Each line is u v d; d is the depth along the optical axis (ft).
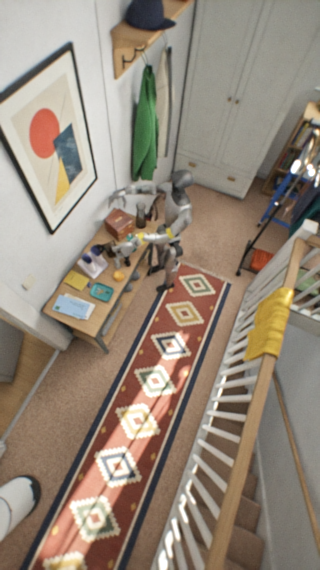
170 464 6.495
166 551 5.286
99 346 6.927
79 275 5.616
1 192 3.220
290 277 5.316
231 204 10.219
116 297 5.490
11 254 3.847
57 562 5.608
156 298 8.351
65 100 3.523
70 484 6.203
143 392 7.153
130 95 5.102
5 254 3.731
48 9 2.782
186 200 5.229
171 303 8.306
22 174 3.322
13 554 5.635
